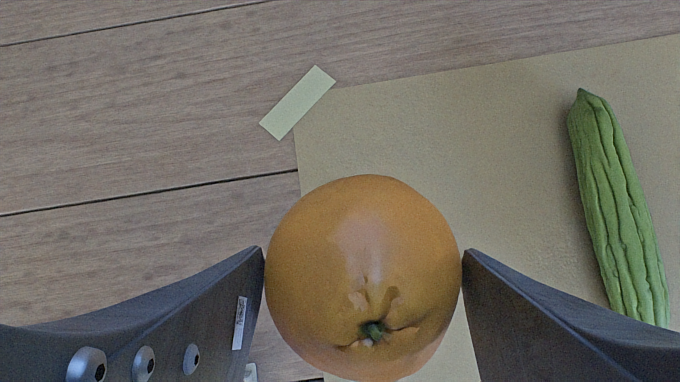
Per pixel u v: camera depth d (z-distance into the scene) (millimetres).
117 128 396
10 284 370
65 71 413
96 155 391
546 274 341
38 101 407
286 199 370
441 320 124
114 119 398
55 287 367
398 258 118
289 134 383
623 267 307
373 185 131
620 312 312
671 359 52
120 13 423
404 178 366
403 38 397
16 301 366
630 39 382
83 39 419
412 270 118
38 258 373
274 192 372
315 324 120
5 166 395
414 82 385
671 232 342
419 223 125
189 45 410
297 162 376
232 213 371
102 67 411
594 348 67
